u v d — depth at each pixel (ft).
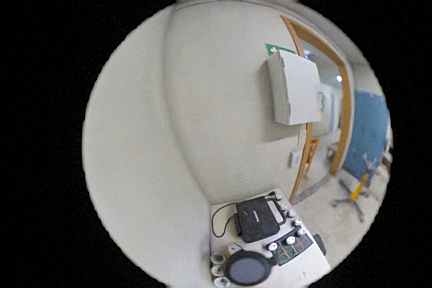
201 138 1.452
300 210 3.092
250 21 0.642
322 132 9.474
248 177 1.965
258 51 1.022
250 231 1.100
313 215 2.540
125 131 0.367
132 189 0.343
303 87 0.995
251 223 1.239
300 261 0.410
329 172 4.288
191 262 0.404
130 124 0.426
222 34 0.780
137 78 0.388
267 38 0.889
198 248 0.734
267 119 1.542
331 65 2.846
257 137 1.637
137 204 0.331
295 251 0.657
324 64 3.291
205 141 1.484
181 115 1.243
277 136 1.712
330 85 6.890
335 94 7.823
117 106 0.238
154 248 0.197
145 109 0.628
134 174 0.415
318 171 4.879
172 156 1.130
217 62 1.028
